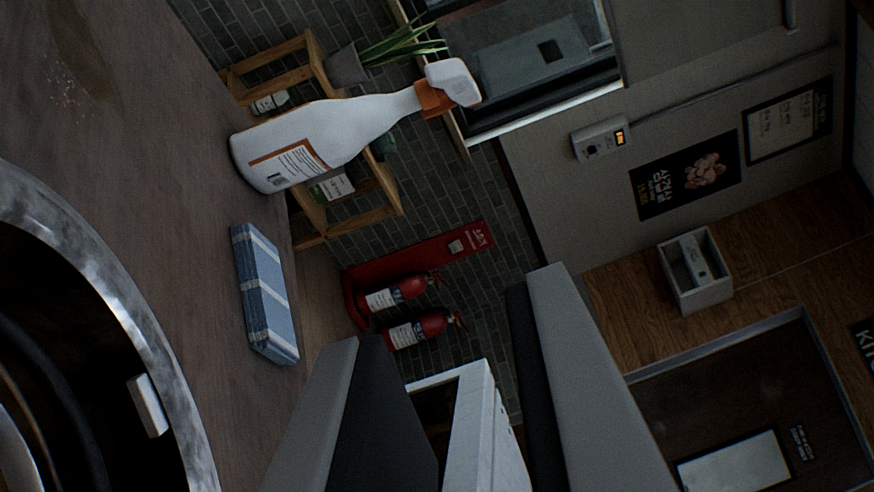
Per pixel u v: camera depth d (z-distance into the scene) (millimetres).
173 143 812
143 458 620
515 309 62
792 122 3839
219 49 3259
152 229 701
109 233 629
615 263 4477
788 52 3520
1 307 595
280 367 862
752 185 4167
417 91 934
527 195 4037
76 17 703
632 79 3516
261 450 741
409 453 64
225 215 874
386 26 3260
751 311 3965
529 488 1259
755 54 3515
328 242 4134
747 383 3820
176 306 691
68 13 691
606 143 3735
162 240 712
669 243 4187
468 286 4507
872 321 3613
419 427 70
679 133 3834
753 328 3934
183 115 864
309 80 3416
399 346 4473
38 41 626
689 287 4186
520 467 1242
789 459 3509
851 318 3686
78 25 701
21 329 564
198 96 928
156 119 793
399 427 64
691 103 3645
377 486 53
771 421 3656
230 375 740
